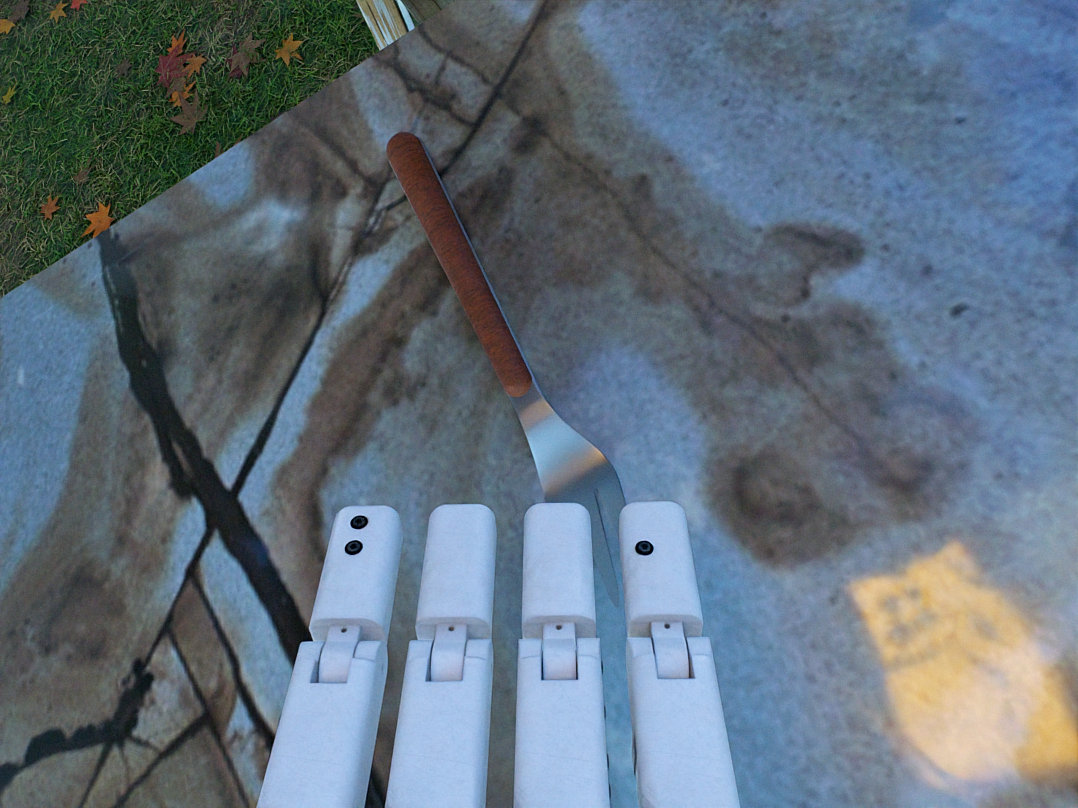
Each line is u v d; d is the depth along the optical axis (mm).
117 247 388
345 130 352
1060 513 218
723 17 295
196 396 345
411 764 136
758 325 262
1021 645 214
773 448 250
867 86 268
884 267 251
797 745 227
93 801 312
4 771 333
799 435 248
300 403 324
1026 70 250
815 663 231
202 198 375
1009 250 239
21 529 364
